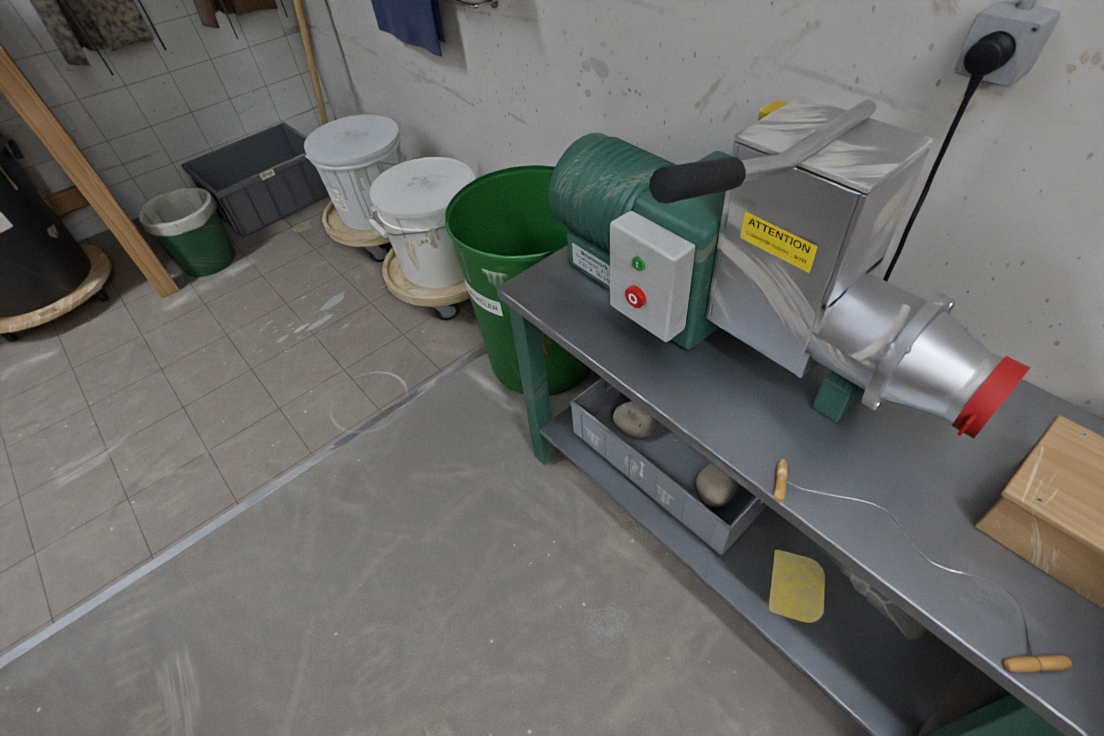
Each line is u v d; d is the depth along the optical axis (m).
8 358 1.838
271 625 1.234
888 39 0.812
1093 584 0.638
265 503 1.432
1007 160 0.782
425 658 1.171
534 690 1.119
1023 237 0.816
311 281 1.997
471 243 1.486
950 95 0.792
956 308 0.942
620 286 0.896
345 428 1.570
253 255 2.120
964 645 0.633
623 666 1.137
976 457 0.780
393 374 1.688
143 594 1.298
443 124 1.911
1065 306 0.823
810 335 0.759
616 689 1.111
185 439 1.579
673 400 0.877
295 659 1.185
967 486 0.753
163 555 1.355
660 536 1.149
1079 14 0.662
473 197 1.436
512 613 1.219
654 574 1.254
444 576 1.281
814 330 0.747
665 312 0.845
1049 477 0.658
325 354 1.760
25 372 1.792
